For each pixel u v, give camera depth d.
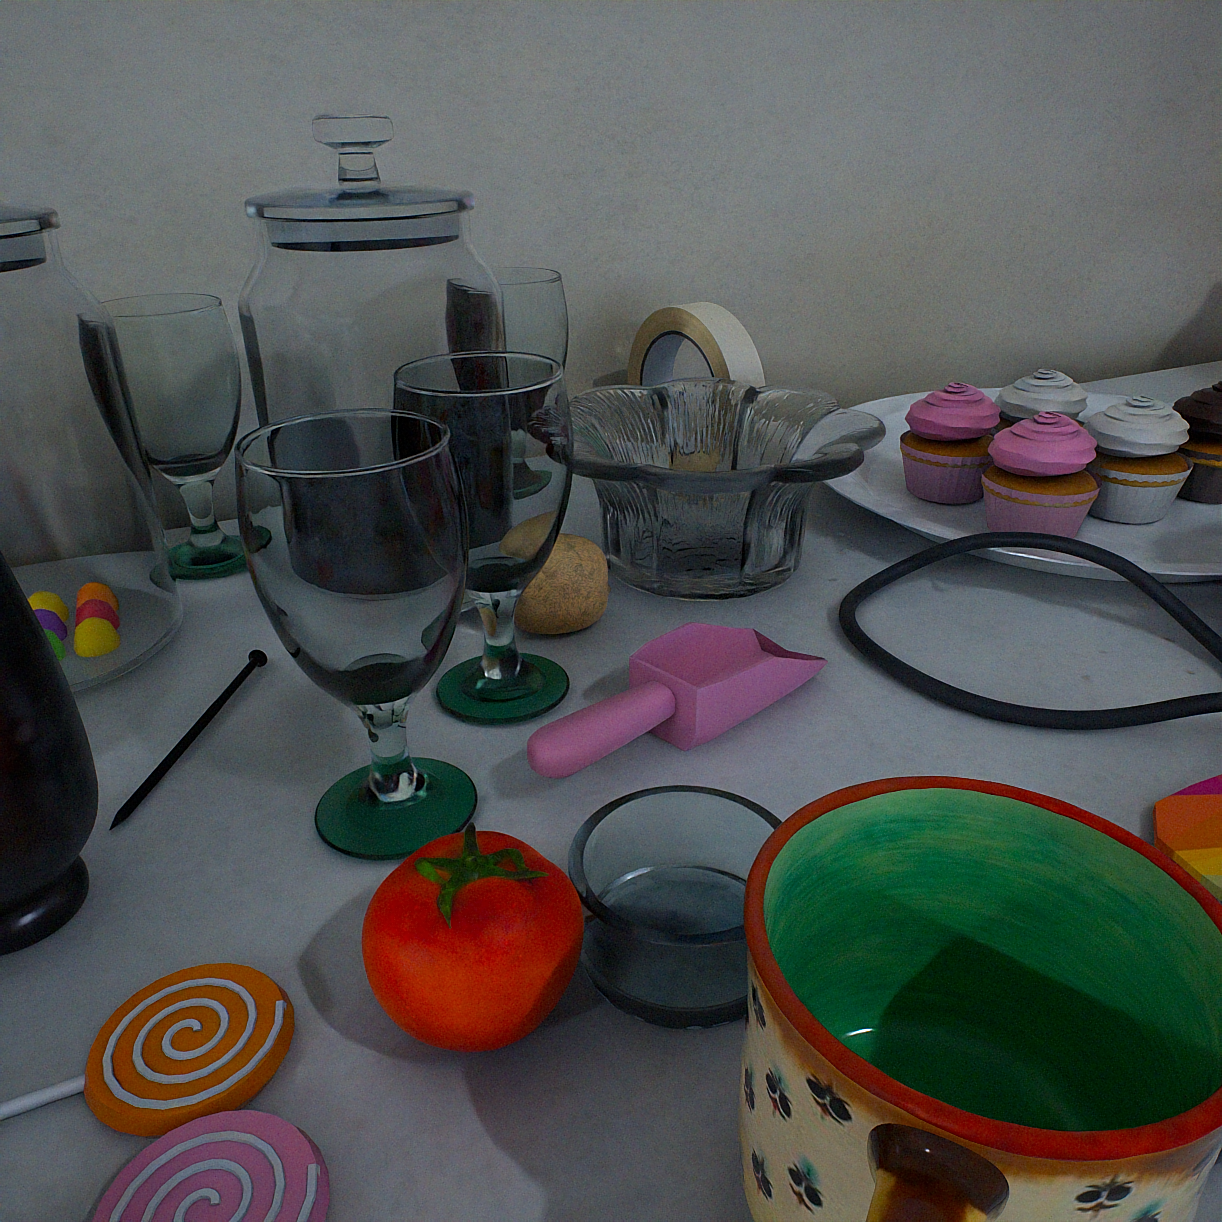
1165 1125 0.143
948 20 0.688
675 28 0.614
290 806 0.356
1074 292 0.841
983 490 0.559
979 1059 0.234
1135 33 0.758
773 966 0.169
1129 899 0.198
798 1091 0.167
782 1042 0.167
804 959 0.220
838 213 0.715
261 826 0.346
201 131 0.533
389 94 0.563
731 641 0.439
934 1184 0.143
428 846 0.266
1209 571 0.465
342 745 0.389
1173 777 0.364
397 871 0.256
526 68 0.587
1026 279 0.813
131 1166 0.228
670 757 0.379
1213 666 0.434
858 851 0.217
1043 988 0.222
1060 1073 0.224
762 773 0.369
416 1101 0.250
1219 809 0.340
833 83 0.672
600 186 0.635
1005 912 0.220
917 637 0.460
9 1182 0.233
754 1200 0.196
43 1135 0.244
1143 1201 0.149
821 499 0.619
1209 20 0.782
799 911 0.210
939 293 0.782
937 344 0.802
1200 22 0.779
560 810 0.352
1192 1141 0.142
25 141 0.503
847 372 0.776
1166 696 0.413
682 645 0.414
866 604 0.491
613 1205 0.226
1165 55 0.778
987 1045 0.235
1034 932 0.218
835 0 0.649
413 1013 0.238
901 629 0.467
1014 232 0.788
